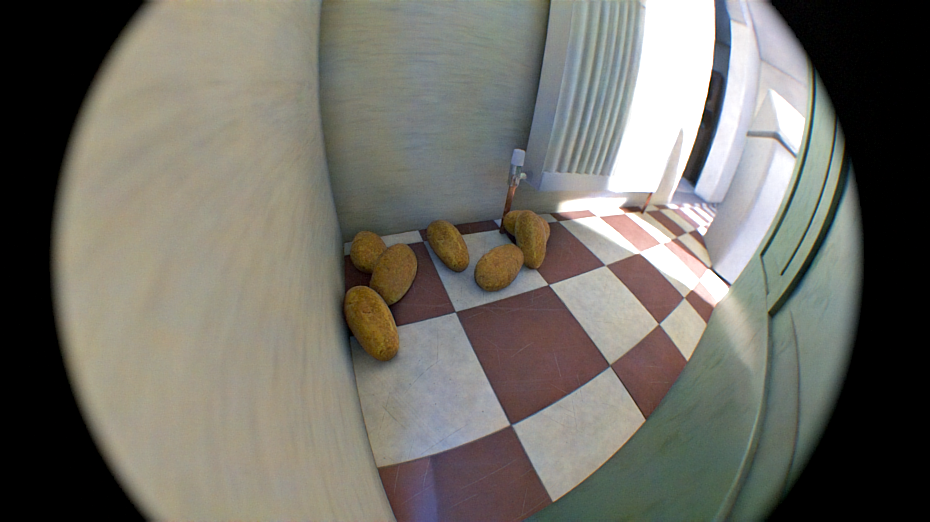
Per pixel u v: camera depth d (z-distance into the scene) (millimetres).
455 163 479
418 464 208
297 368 119
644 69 329
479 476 201
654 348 340
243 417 50
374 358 313
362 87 312
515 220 507
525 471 205
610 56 297
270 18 66
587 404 272
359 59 275
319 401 135
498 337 359
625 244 609
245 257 87
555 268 496
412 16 248
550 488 183
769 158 223
